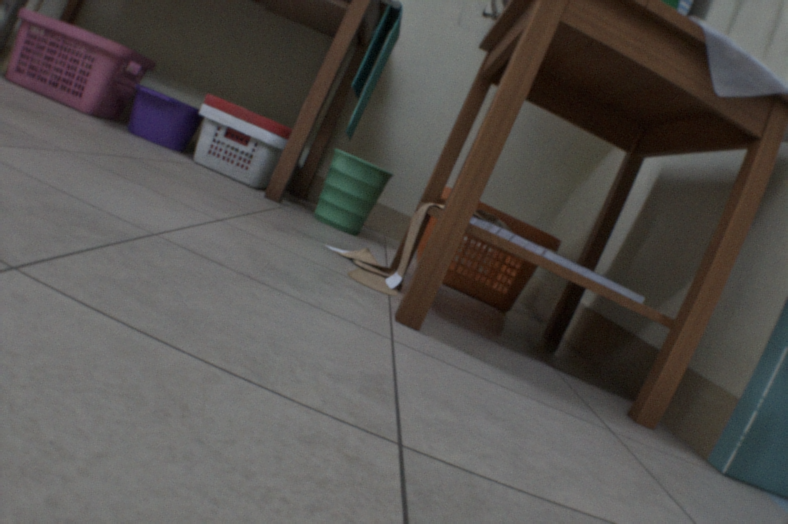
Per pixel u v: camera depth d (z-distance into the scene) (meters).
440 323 0.970
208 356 0.421
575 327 1.514
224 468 0.291
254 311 0.580
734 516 0.580
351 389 0.489
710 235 1.071
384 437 0.422
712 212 1.094
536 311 1.862
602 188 1.758
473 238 1.489
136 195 0.874
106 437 0.265
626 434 0.762
